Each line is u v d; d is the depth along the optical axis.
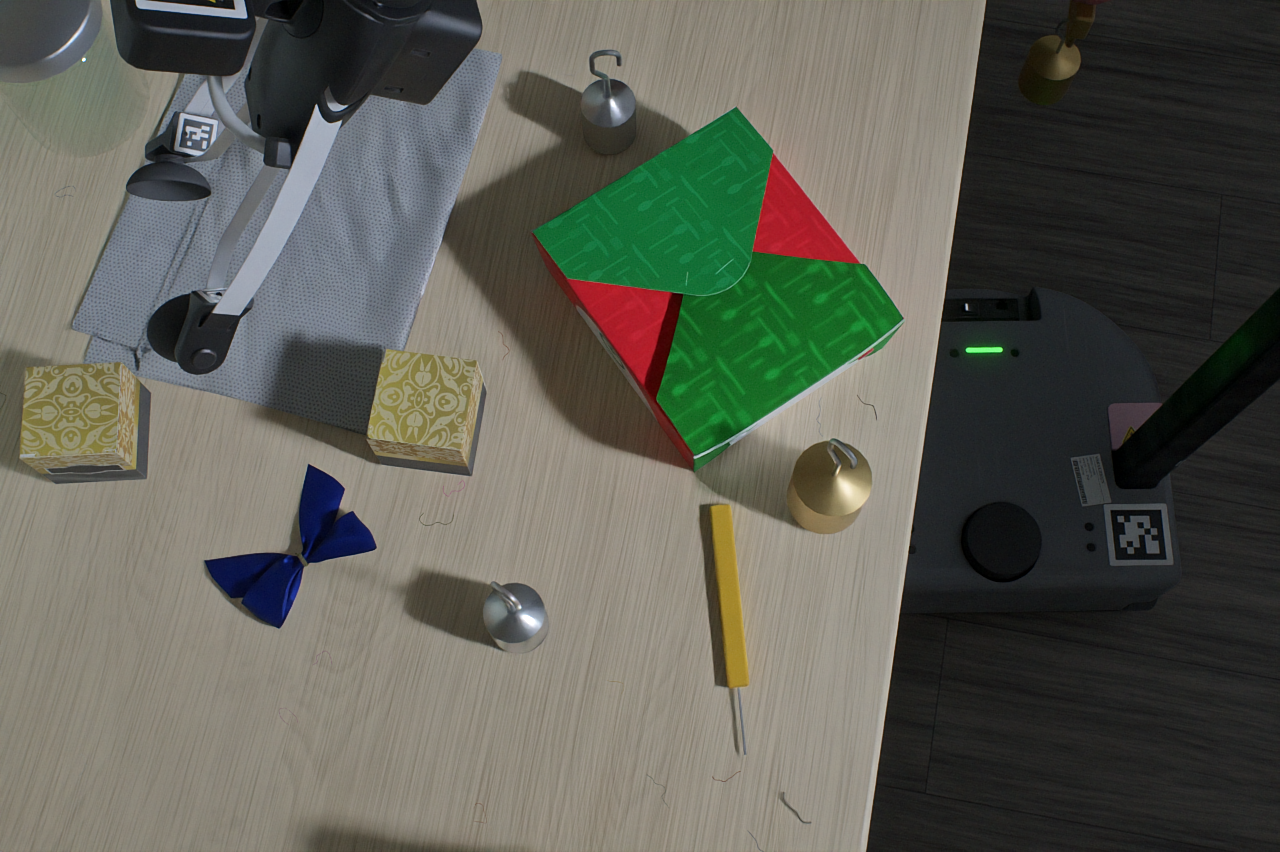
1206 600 1.599
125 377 0.823
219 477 0.852
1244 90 1.784
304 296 0.880
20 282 0.888
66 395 0.812
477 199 0.904
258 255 0.663
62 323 0.880
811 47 0.935
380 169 0.905
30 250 0.894
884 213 0.901
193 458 0.855
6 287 0.887
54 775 0.802
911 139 0.916
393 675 0.818
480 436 0.859
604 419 0.862
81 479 0.845
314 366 0.867
